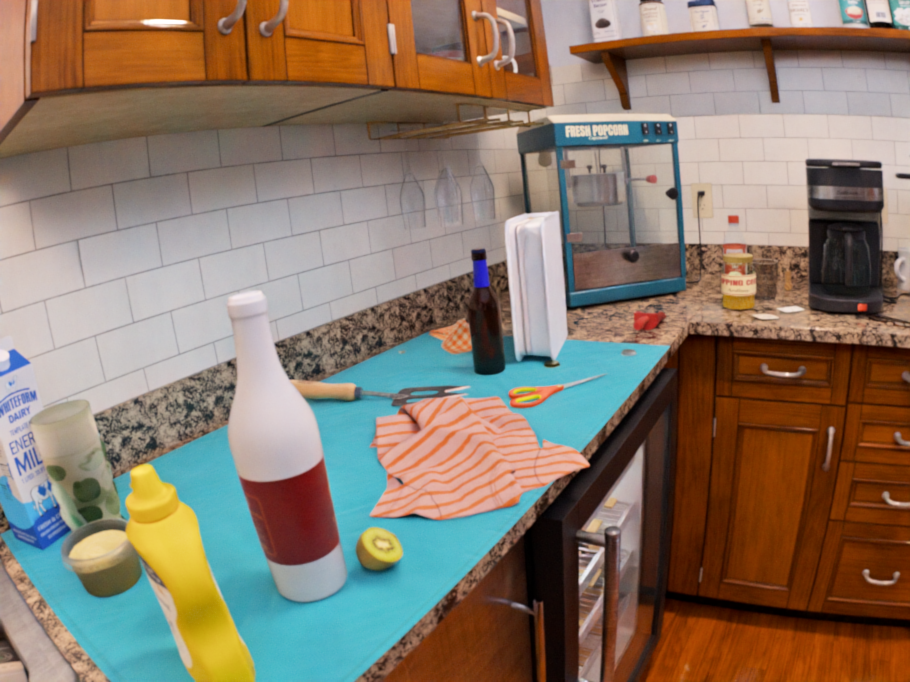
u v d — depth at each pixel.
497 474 0.700
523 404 0.931
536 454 0.767
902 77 1.286
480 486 0.687
